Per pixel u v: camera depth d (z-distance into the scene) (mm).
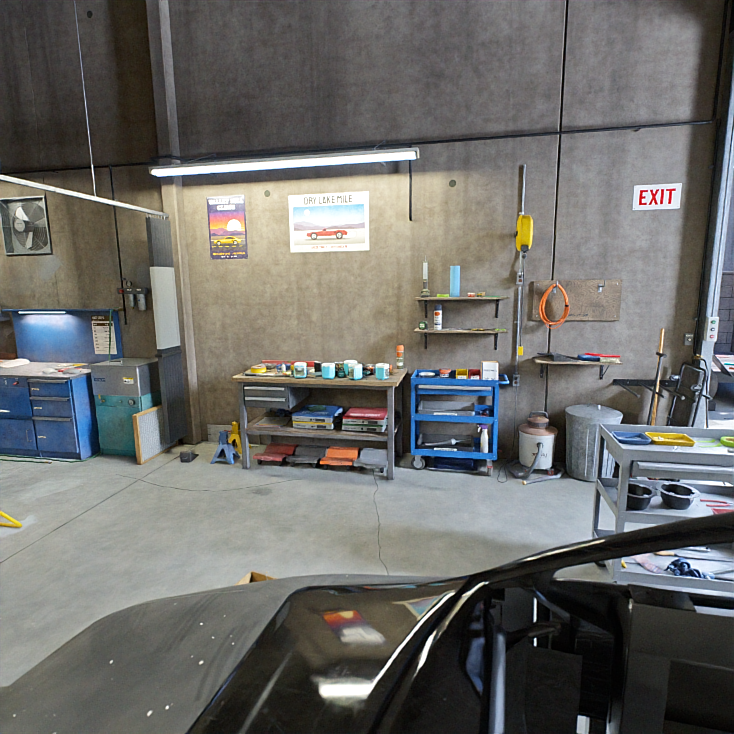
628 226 4054
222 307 4952
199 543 3170
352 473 4315
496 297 4144
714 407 6217
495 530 3287
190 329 5011
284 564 2918
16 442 4840
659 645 958
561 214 4145
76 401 4651
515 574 951
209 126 4652
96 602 2588
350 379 4106
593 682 1027
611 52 3865
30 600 2612
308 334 4809
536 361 4139
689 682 1117
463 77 4119
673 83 3815
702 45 3733
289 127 4496
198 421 5202
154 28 4458
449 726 709
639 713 993
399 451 4712
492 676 889
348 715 721
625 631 1002
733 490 2676
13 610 2532
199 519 3498
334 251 4610
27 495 3944
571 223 4141
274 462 4610
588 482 4055
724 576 2483
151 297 5101
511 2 3949
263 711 786
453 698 756
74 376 4621
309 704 770
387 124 4312
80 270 5223
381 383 3998
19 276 5399
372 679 781
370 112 4324
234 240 4798
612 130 3912
